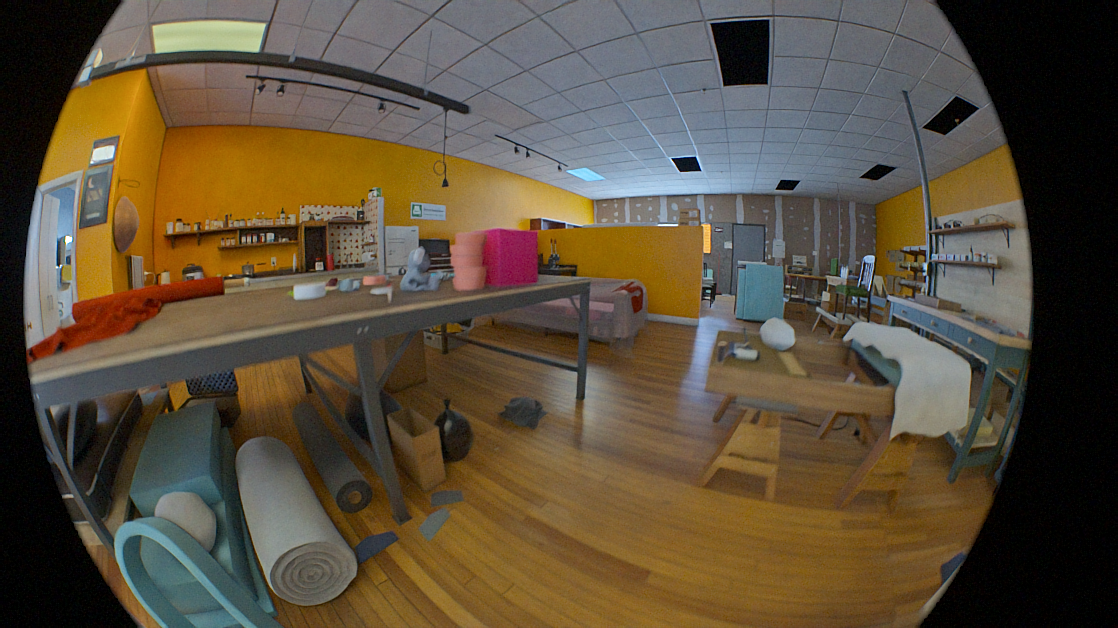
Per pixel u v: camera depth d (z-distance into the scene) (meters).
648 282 4.543
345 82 2.279
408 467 1.183
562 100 3.205
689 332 3.799
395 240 3.948
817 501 0.741
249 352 0.547
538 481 1.244
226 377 1.407
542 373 2.576
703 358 2.765
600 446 1.502
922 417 0.368
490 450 1.485
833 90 1.521
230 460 0.846
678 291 4.253
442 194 5.212
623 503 1.066
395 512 0.926
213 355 0.464
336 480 0.926
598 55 2.211
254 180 2.666
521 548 0.863
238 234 2.515
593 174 6.713
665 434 1.554
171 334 0.424
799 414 1.464
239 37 0.981
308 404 1.492
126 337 0.321
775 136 3.101
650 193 8.384
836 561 0.409
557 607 0.612
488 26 1.811
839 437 1.085
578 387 2.071
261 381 1.997
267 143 2.684
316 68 1.195
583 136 4.383
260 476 0.669
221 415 1.196
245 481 0.641
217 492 0.549
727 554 0.686
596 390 2.210
